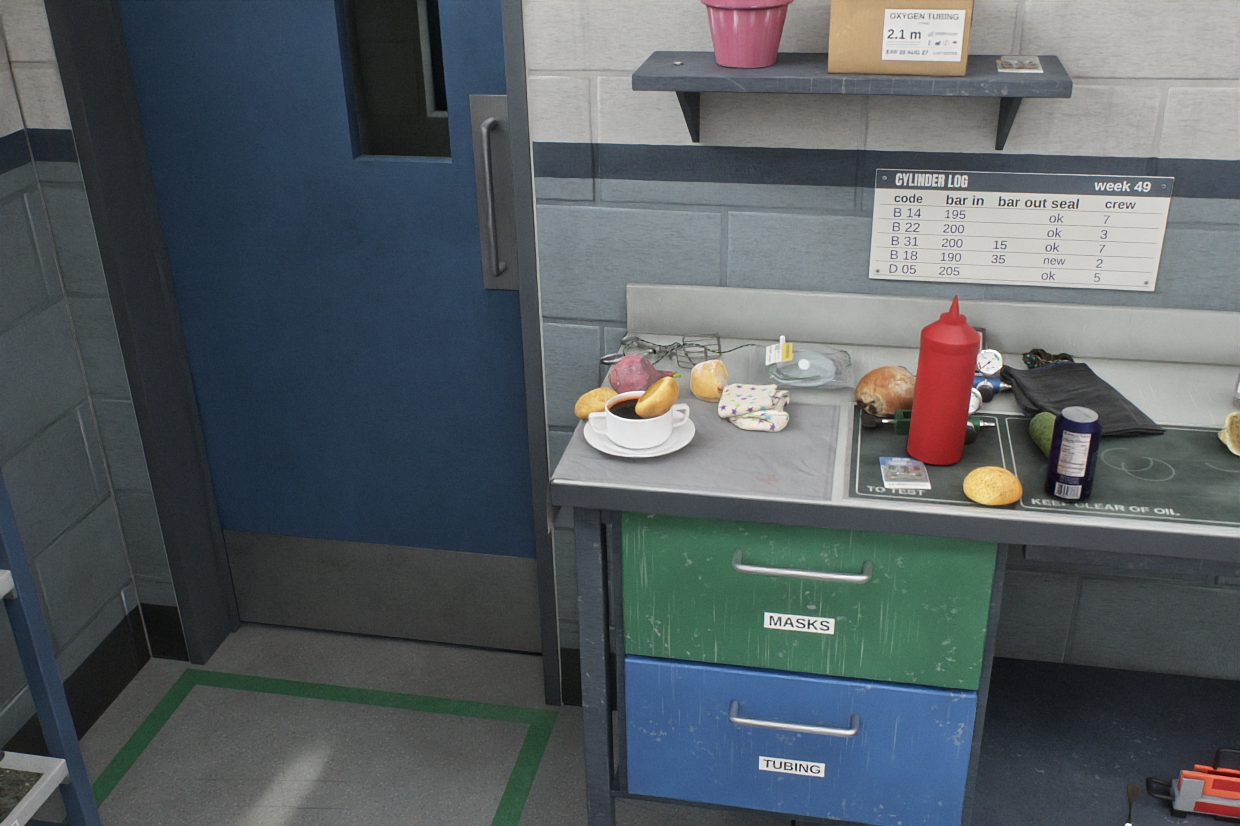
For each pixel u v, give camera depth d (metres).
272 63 2.304
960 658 1.740
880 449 1.782
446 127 3.813
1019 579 2.302
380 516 2.723
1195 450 1.757
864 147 2.008
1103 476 1.696
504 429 2.559
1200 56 1.847
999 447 1.779
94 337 2.477
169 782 2.476
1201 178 1.922
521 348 2.467
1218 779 1.925
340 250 2.450
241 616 2.935
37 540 2.411
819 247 2.095
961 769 1.827
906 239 2.052
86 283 2.423
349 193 2.391
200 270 2.535
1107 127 1.917
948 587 1.693
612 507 1.717
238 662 2.823
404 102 3.804
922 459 1.734
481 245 2.382
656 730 1.910
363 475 2.683
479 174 2.318
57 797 2.446
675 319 2.173
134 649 2.776
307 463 2.698
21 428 2.344
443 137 3.829
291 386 2.617
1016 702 2.227
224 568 2.852
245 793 2.443
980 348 2.003
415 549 2.742
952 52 1.739
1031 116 1.932
